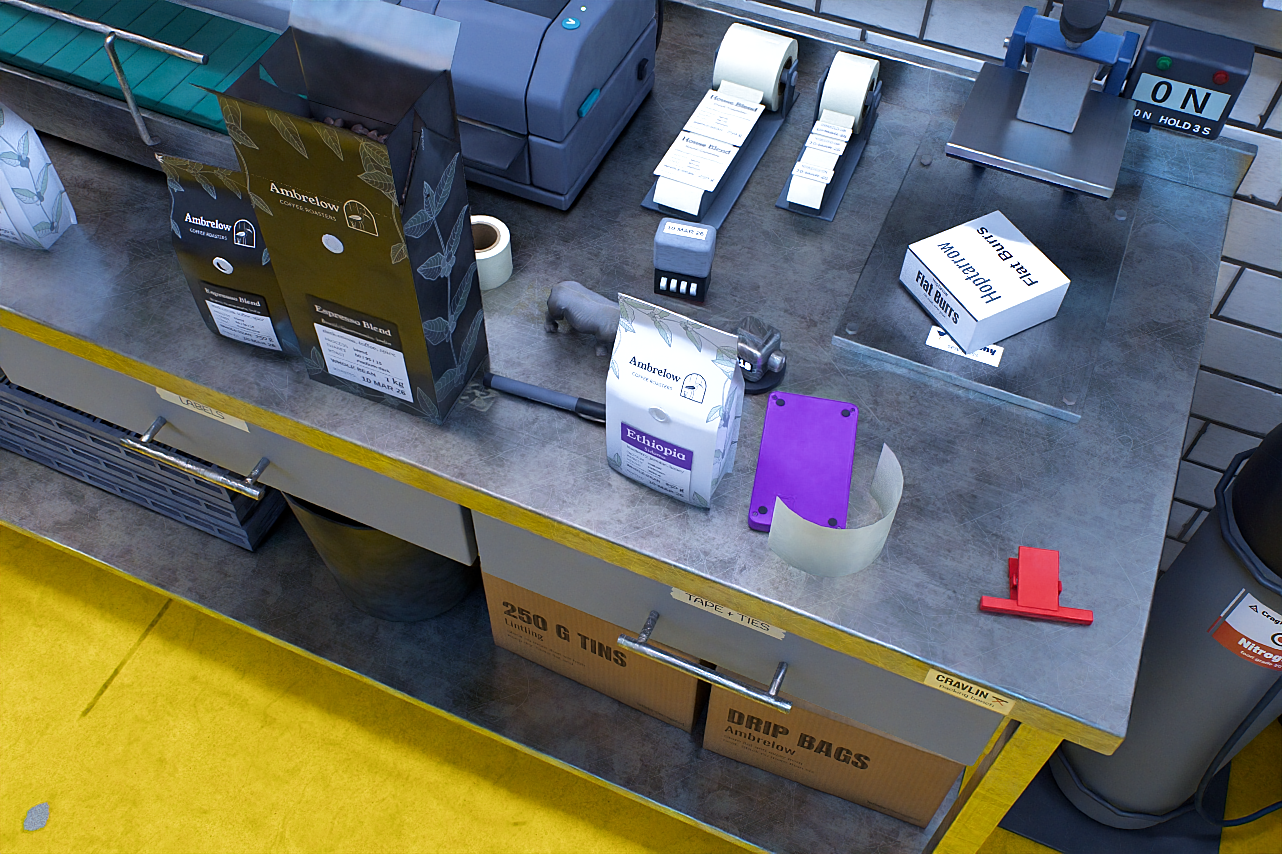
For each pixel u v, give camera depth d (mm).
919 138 1335
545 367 1126
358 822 1763
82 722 1850
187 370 1117
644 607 1111
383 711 1868
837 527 1007
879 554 1008
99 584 1996
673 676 1506
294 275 992
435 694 1652
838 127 1273
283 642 1699
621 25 1215
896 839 1542
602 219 1248
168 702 1872
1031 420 1097
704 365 914
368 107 941
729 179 1283
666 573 1015
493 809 1778
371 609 1691
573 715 1637
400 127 841
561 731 1622
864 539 954
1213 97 1122
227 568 1767
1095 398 1114
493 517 1069
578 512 1029
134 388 1210
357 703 1876
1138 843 1755
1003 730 1051
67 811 1766
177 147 1215
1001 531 1024
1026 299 1103
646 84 1350
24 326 1172
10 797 1777
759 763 1578
